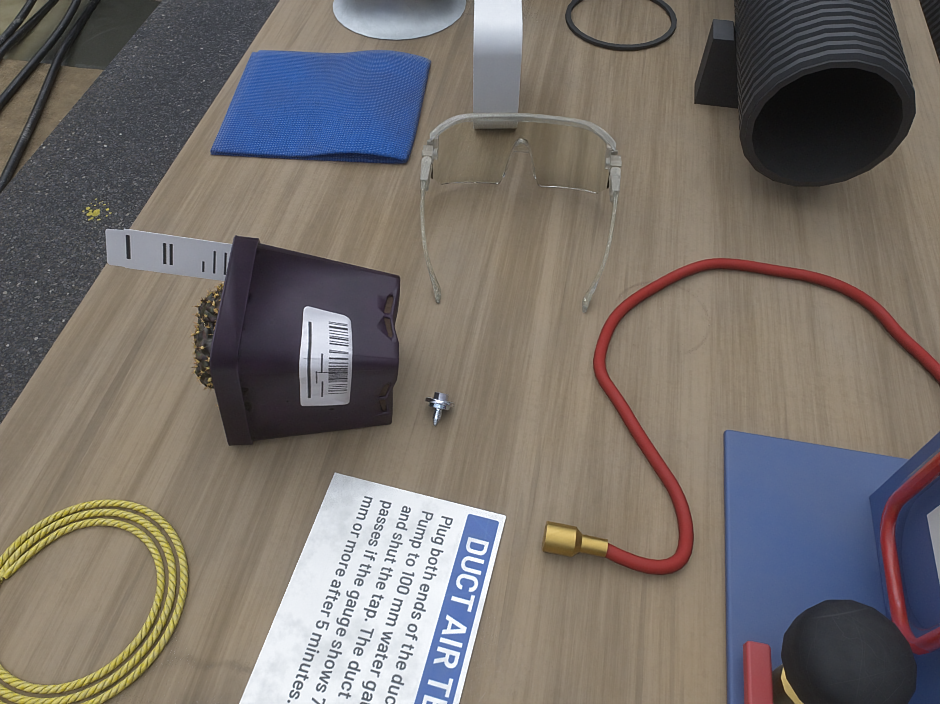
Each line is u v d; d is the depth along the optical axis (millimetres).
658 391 462
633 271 522
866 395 459
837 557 392
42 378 470
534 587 389
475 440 442
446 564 395
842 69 587
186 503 418
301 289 406
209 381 402
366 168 590
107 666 363
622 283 515
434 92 650
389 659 367
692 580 391
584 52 685
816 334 488
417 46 693
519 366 474
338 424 435
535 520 411
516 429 446
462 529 407
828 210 558
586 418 450
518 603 384
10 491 423
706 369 472
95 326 495
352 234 545
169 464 433
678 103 638
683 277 513
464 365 474
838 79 584
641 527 408
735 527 402
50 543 405
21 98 3011
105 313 502
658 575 392
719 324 493
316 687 359
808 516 405
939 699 317
